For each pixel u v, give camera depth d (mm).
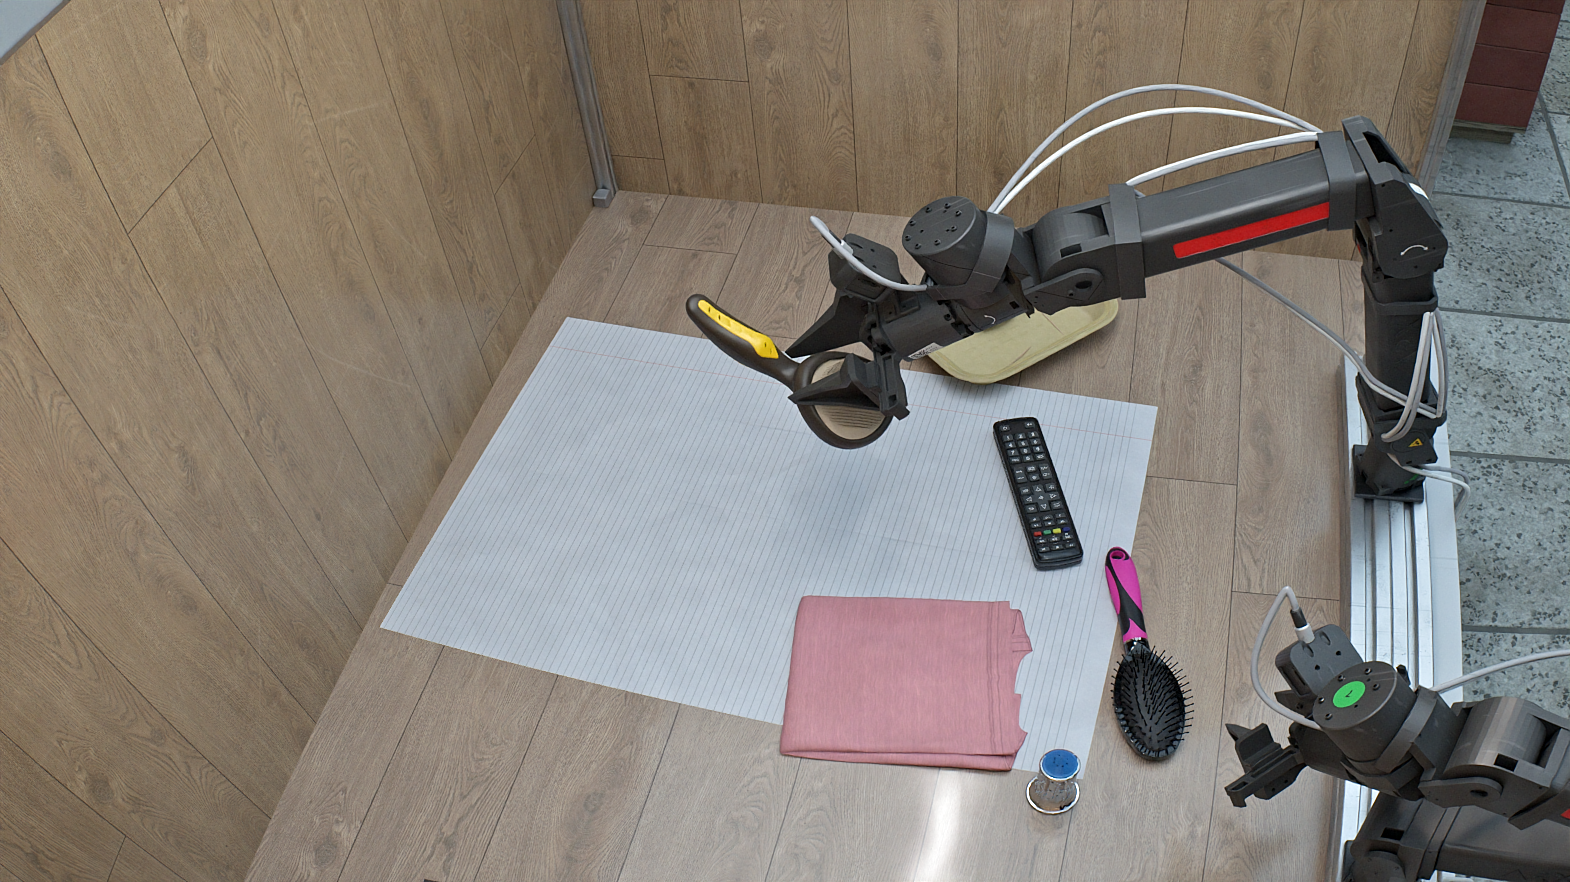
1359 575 1177
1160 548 1267
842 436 1115
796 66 1535
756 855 1042
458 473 1380
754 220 1676
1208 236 994
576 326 1544
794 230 1658
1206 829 1032
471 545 1307
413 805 1080
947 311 1050
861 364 1061
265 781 1055
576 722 1148
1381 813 863
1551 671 1872
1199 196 1002
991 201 1621
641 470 1375
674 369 1485
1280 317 1500
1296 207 972
